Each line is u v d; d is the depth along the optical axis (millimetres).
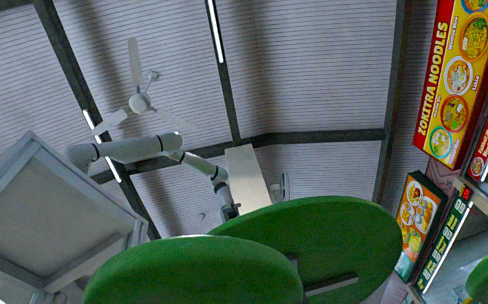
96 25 3090
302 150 4499
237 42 3554
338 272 913
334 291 992
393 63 3306
